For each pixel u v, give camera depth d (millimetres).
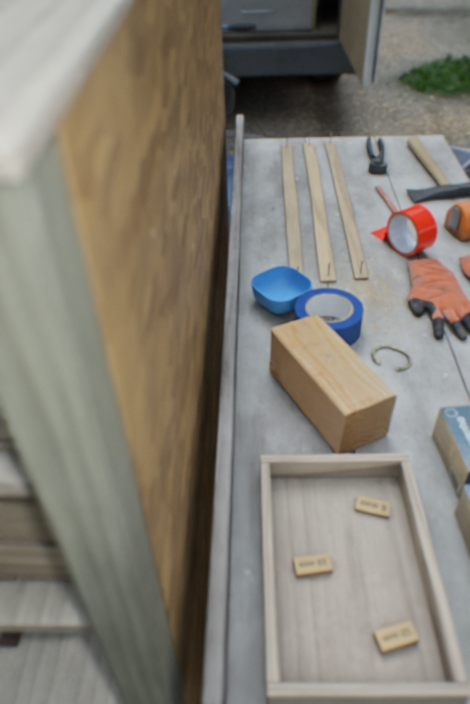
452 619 693
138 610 457
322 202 1421
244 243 1311
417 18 5732
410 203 1417
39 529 559
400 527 774
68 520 378
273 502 809
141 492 440
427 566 695
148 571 471
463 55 4797
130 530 406
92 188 313
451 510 799
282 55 3493
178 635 636
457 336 1059
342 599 707
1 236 242
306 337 934
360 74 2884
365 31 2749
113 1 378
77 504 366
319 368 880
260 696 639
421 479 838
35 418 315
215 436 1209
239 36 3497
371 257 1253
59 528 384
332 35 3479
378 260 1244
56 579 622
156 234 512
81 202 293
